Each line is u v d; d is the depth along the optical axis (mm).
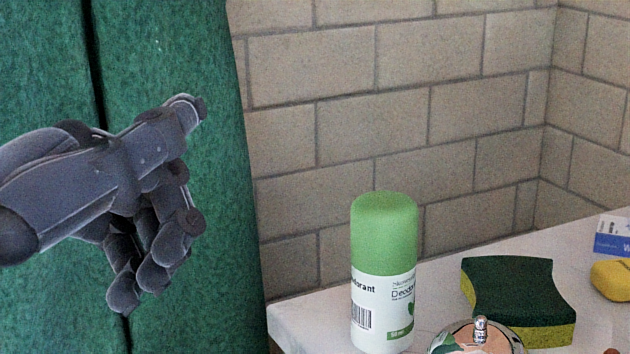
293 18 789
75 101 555
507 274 565
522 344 464
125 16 546
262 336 724
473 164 990
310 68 819
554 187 1043
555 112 1009
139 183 319
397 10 847
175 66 584
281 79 806
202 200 635
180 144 336
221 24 589
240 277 680
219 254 660
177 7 565
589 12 926
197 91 597
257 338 718
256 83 794
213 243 654
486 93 958
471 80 940
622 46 892
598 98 940
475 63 932
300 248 901
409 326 516
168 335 677
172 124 331
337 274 942
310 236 902
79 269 618
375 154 905
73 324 644
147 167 321
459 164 978
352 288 510
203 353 701
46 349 617
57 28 529
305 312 566
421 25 871
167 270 349
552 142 1026
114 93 565
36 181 285
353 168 896
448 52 904
